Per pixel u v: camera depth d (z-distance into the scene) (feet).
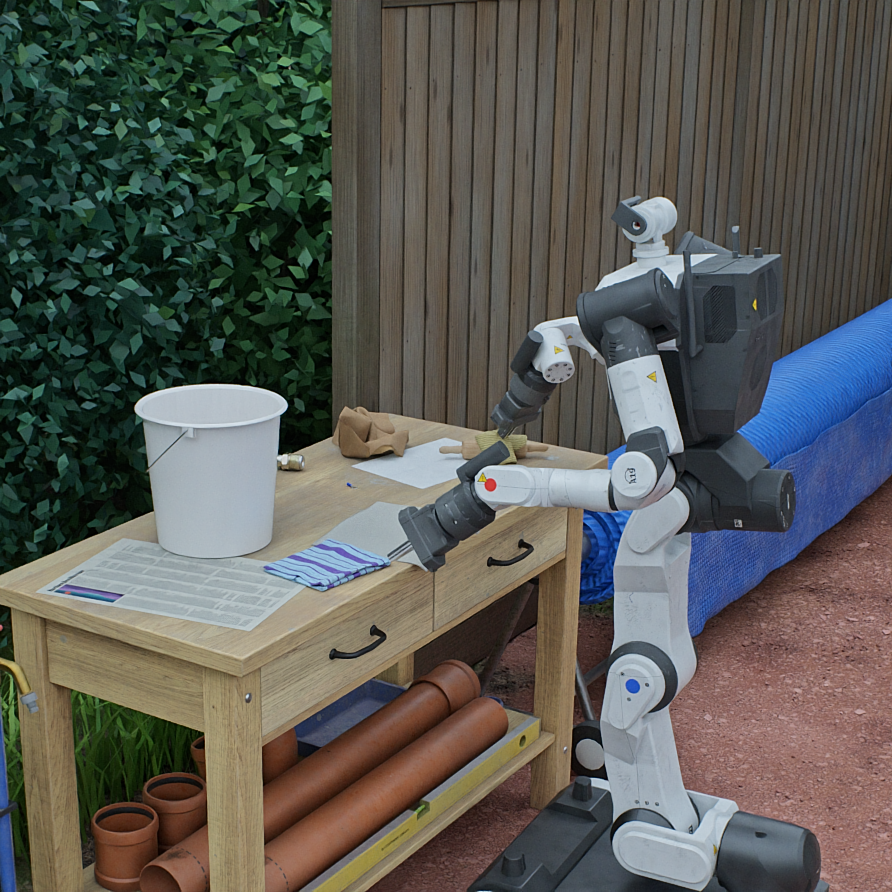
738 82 18.358
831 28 20.444
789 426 16.654
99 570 10.239
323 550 10.516
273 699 9.692
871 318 19.781
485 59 13.924
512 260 14.948
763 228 19.801
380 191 13.017
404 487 11.767
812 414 17.137
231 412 10.905
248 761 9.585
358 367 13.237
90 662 9.970
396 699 12.736
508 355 15.244
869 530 19.452
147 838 10.828
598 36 15.487
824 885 11.345
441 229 13.884
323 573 10.177
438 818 11.851
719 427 9.947
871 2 21.474
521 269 15.136
